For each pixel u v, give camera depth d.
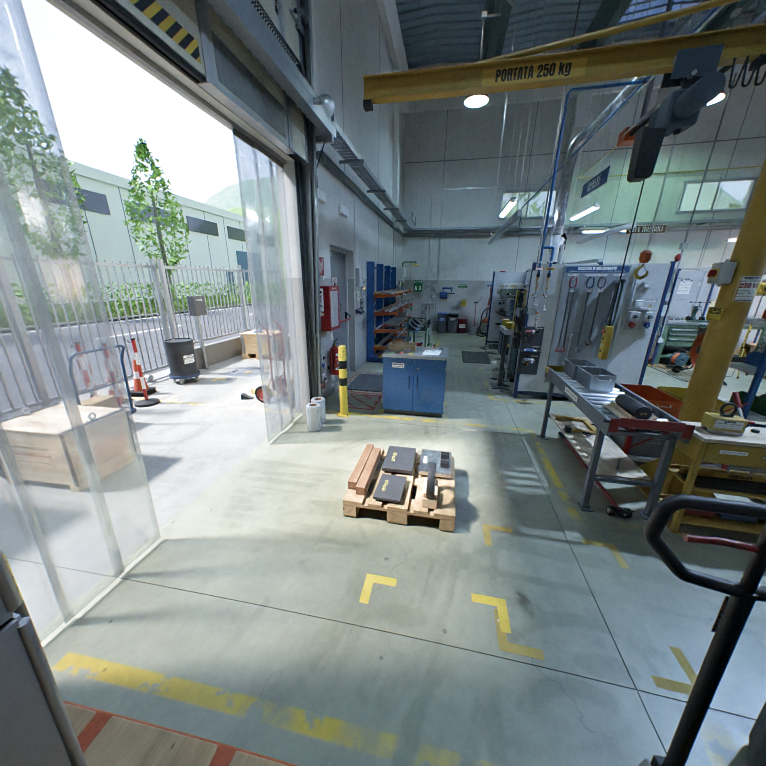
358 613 1.707
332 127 3.334
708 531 2.322
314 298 3.799
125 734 0.395
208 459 3.121
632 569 2.001
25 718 0.230
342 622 1.667
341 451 3.287
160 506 2.484
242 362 6.700
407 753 1.223
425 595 1.807
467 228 9.898
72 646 1.566
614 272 4.131
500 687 1.417
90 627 1.646
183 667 1.478
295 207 3.458
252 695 1.381
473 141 9.453
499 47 8.213
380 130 6.758
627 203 9.200
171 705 1.353
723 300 2.275
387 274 8.029
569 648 1.569
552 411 4.376
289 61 2.454
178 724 1.298
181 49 1.788
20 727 0.228
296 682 1.423
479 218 9.988
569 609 1.750
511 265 10.198
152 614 1.702
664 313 6.599
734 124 8.359
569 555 2.088
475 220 10.024
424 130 9.604
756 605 1.811
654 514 0.714
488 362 6.945
